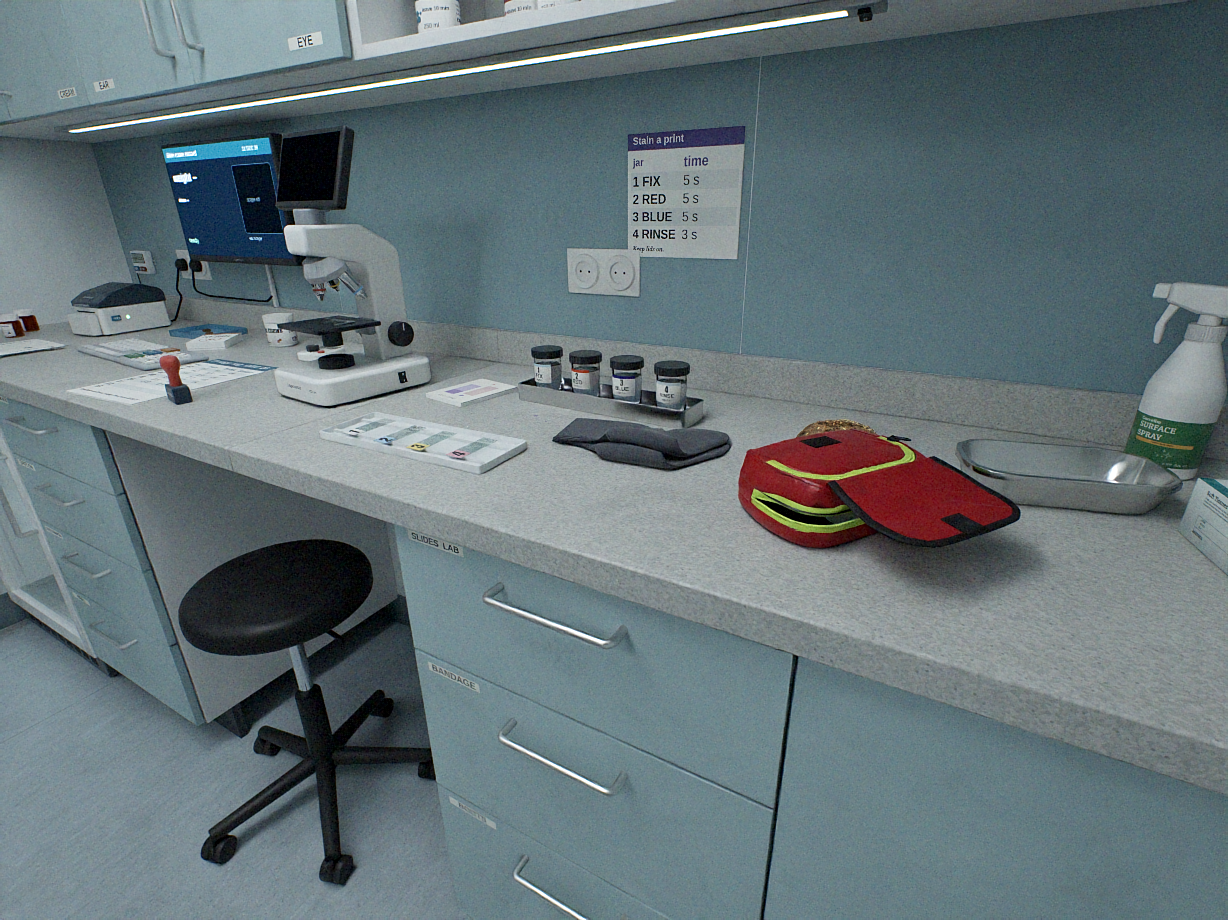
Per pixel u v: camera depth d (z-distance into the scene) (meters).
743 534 0.611
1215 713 0.389
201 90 1.108
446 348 1.395
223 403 1.054
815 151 0.908
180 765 1.423
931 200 0.857
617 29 0.763
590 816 0.748
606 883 0.780
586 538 0.605
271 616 1.043
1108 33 0.717
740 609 0.509
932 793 0.499
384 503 0.709
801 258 0.968
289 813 1.306
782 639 0.498
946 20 0.738
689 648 0.577
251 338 1.616
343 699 1.613
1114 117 0.738
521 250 1.227
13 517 1.453
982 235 0.842
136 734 1.509
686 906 0.713
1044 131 0.774
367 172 1.360
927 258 0.883
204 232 1.604
